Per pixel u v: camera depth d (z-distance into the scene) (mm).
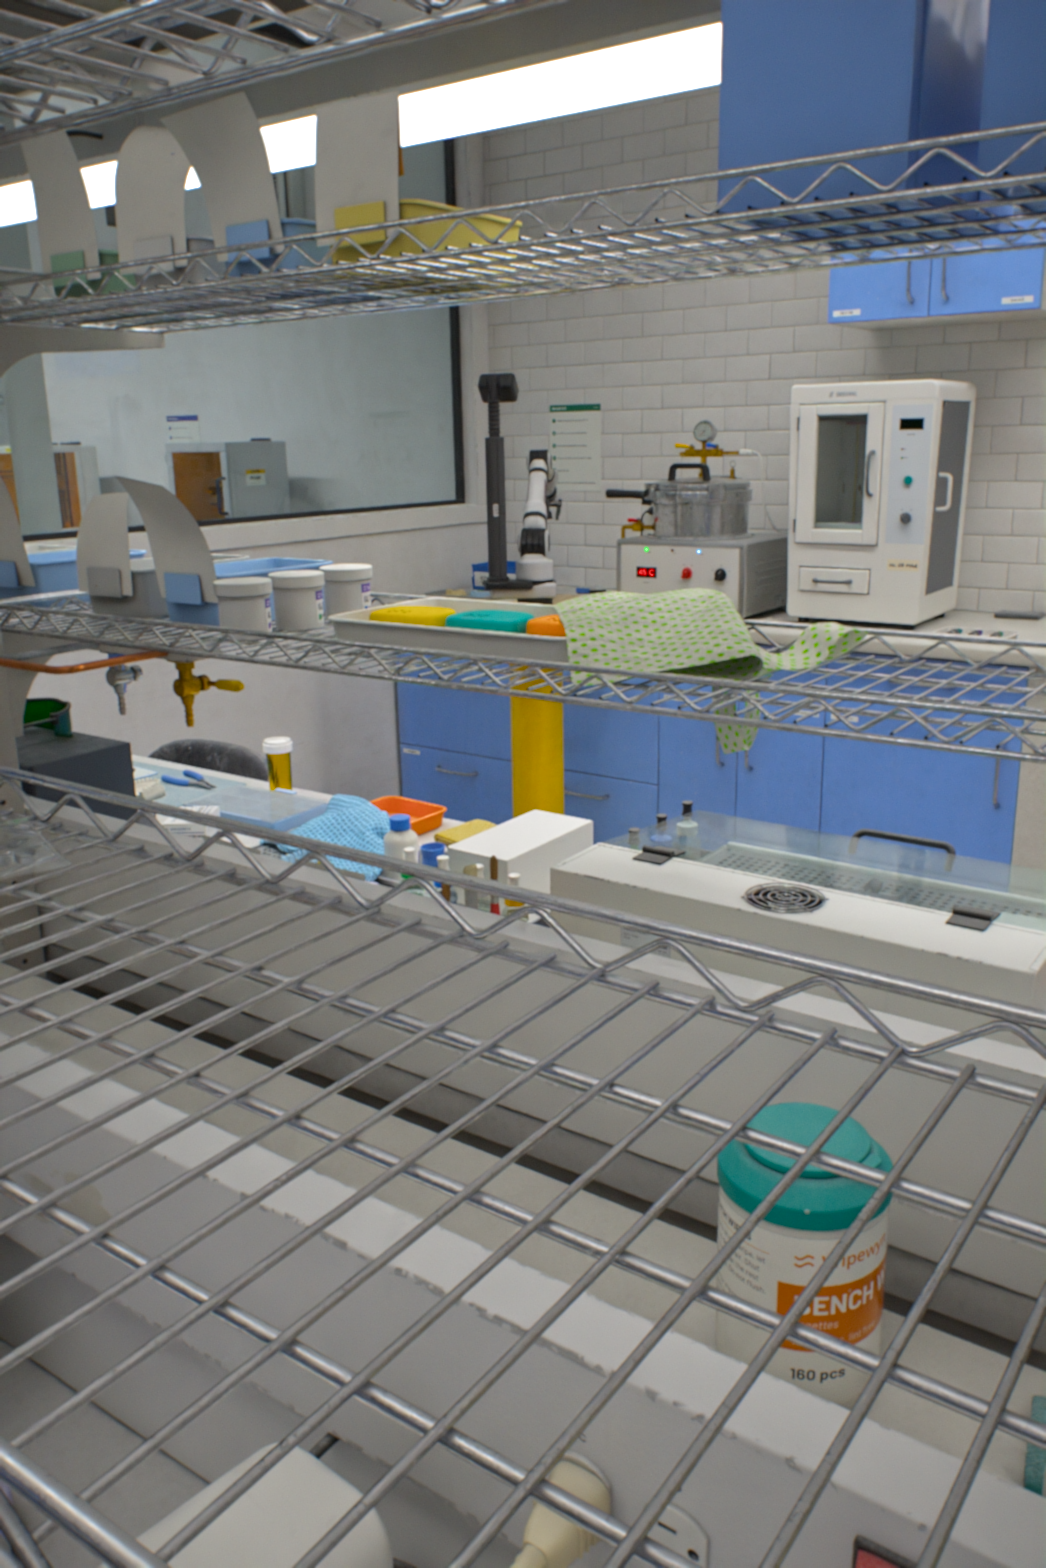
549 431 4315
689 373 3960
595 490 4258
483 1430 550
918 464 3152
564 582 4422
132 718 3361
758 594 3478
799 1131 772
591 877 1294
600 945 1047
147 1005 1439
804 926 1160
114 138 1556
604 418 4177
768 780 3462
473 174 4175
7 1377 820
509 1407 536
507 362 4351
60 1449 761
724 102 841
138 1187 674
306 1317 290
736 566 3408
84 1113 695
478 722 4031
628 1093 393
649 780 3694
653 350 4015
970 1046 863
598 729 3760
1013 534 3497
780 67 814
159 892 1358
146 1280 692
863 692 992
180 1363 714
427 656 4094
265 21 1363
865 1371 278
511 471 4446
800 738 3376
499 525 3322
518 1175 1034
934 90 799
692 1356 503
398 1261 564
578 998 1042
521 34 1197
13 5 1364
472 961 486
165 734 3460
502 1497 553
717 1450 471
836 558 3335
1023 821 3074
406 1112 1247
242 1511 479
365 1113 1134
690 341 3933
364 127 1096
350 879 1217
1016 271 3032
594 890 1295
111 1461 751
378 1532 482
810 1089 929
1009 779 3071
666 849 1346
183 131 1166
